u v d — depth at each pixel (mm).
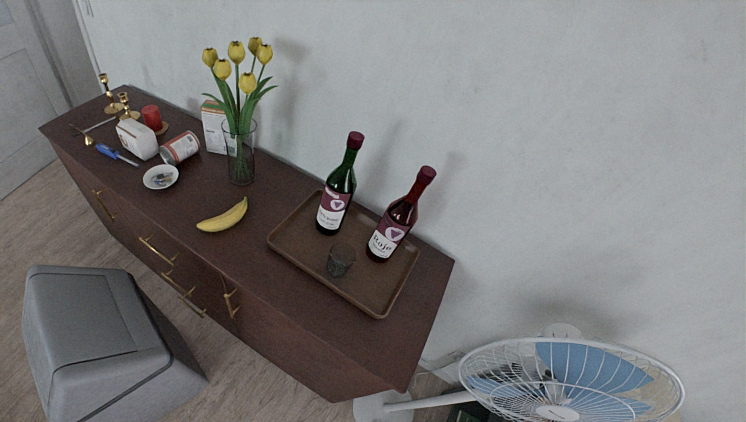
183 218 729
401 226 601
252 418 1173
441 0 408
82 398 510
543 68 393
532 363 527
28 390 1020
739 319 372
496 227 670
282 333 786
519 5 349
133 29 845
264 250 714
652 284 489
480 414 1172
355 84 621
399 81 562
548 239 602
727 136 257
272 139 898
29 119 1500
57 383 440
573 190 496
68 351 483
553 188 521
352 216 816
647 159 369
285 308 637
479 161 585
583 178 468
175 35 778
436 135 602
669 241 416
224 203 779
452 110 543
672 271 441
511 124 492
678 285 446
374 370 587
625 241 482
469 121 538
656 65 280
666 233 413
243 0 592
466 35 429
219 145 865
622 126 368
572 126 424
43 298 518
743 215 291
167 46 830
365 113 662
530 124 470
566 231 561
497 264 743
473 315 945
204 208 758
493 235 691
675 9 218
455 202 694
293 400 1245
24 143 1546
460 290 900
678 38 237
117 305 674
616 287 557
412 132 630
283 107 781
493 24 392
